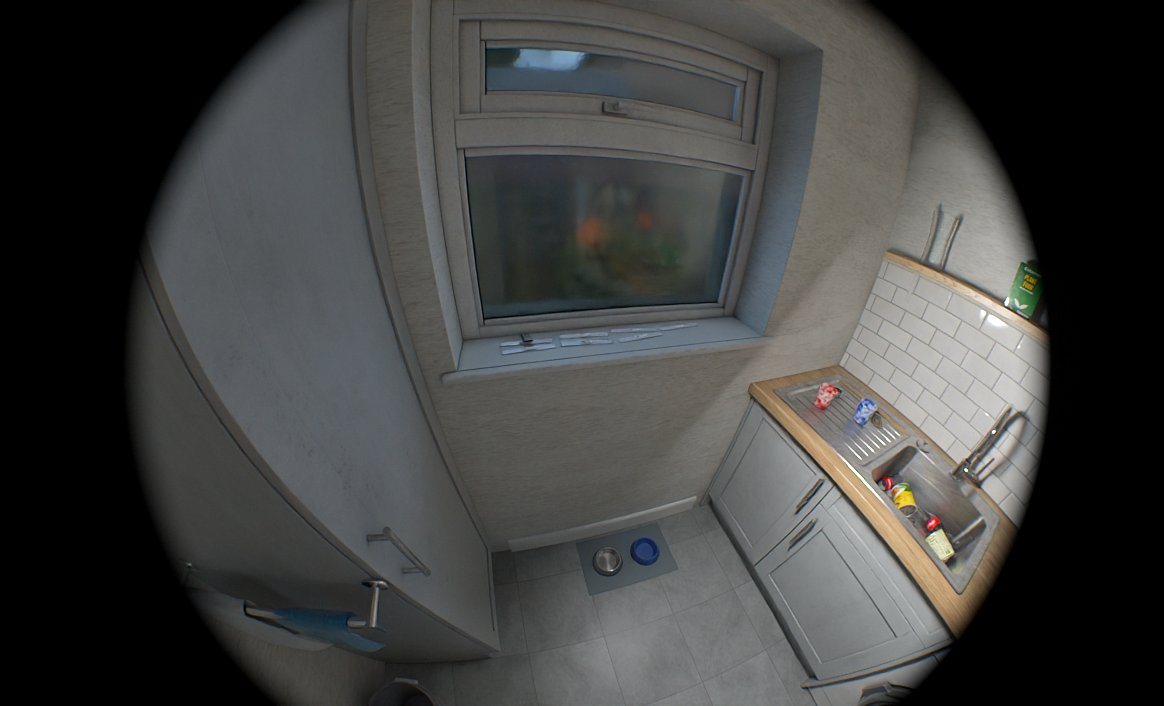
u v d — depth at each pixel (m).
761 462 1.120
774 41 0.503
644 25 0.512
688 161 0.762
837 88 0.524
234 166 0.146
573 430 0.984
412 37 0.337
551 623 1.084
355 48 0.283
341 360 0.364
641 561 1.313
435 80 0.498
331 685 0.497
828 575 0.761
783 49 0.530
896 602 0.491
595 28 0.513
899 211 0.805
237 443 0.172
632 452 1.138
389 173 0.470
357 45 0.285
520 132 0.620
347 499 0.311
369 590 0.329
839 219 0.776
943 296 0.703
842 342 1.144
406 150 0.457
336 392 0.343
